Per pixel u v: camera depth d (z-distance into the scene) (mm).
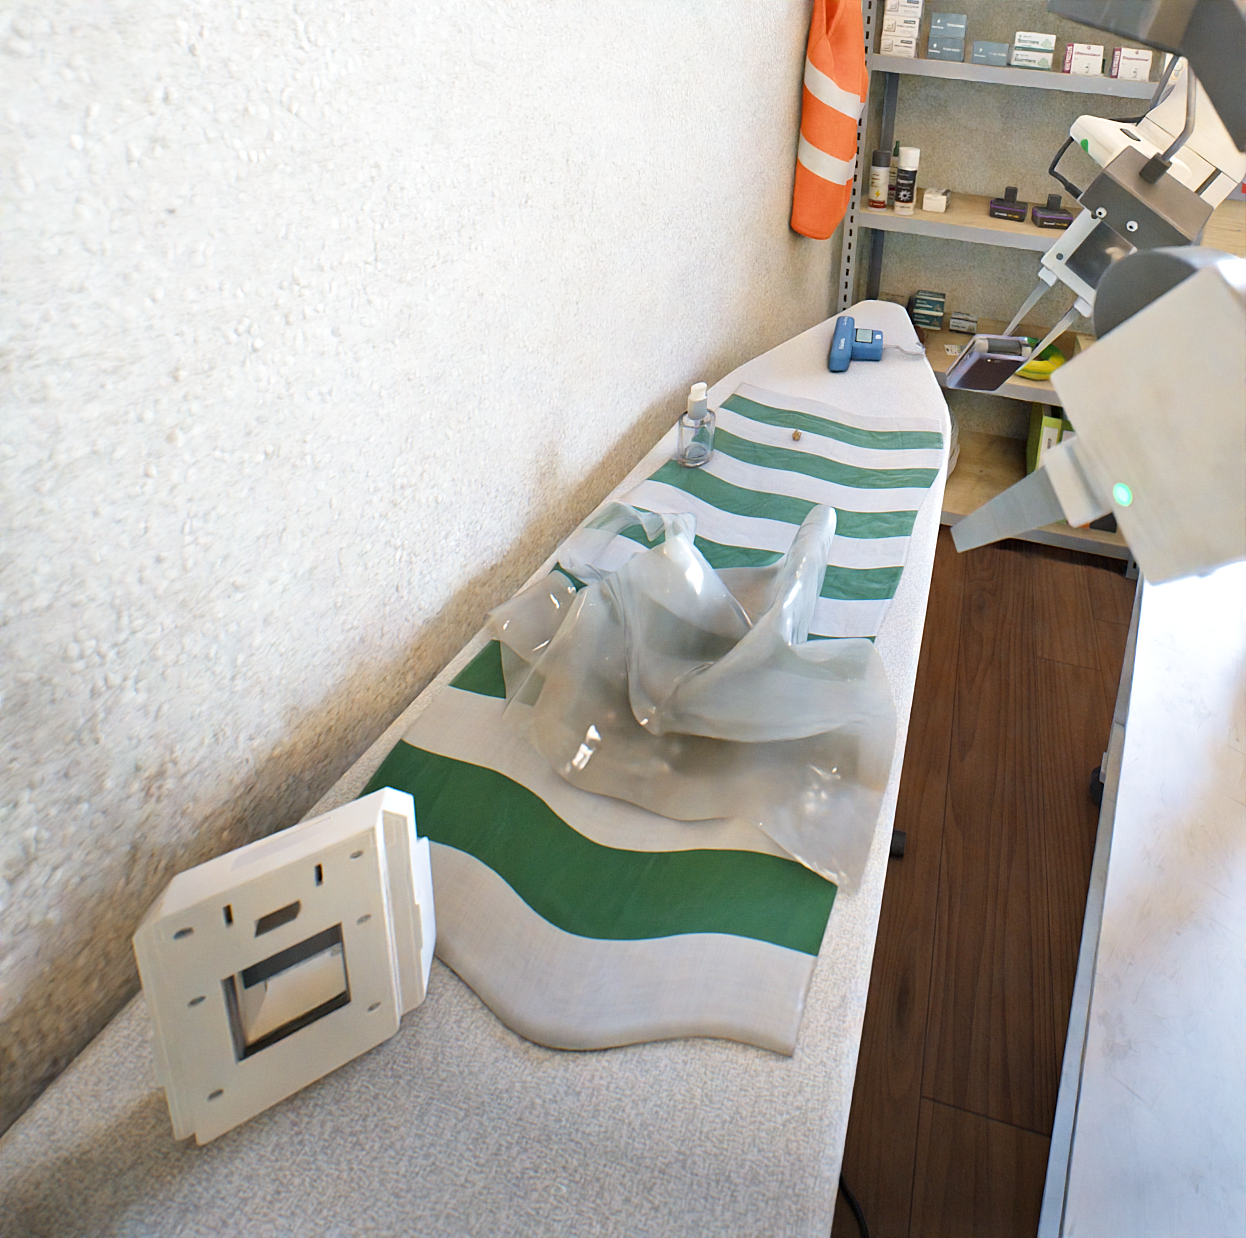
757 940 311
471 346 491
